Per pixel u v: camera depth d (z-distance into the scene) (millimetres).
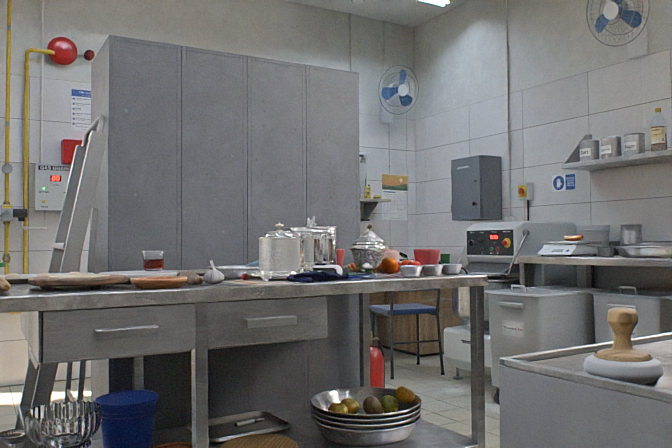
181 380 2625
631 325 862
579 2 4305
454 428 3138
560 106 4449
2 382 4096
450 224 5476
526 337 3377
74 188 2823
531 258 3771
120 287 1820
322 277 2033
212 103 2727
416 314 4781
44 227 4183
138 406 2172
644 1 3879
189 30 4816
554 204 4493
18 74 4192
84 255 4384
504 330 3507
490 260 4199
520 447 944
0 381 4090
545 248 3857
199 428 1765
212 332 1794
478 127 5178
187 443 2230
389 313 4351
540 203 4605
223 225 2739
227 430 2467
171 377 2604
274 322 1860
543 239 4123
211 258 2707
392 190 5766
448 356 4219
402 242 5811
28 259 4200
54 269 2771
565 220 4408
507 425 968
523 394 940
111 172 2501
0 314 4102
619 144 3858
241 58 2802
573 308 3441
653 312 3110
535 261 3744
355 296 3079
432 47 5700
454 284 2248
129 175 2537
